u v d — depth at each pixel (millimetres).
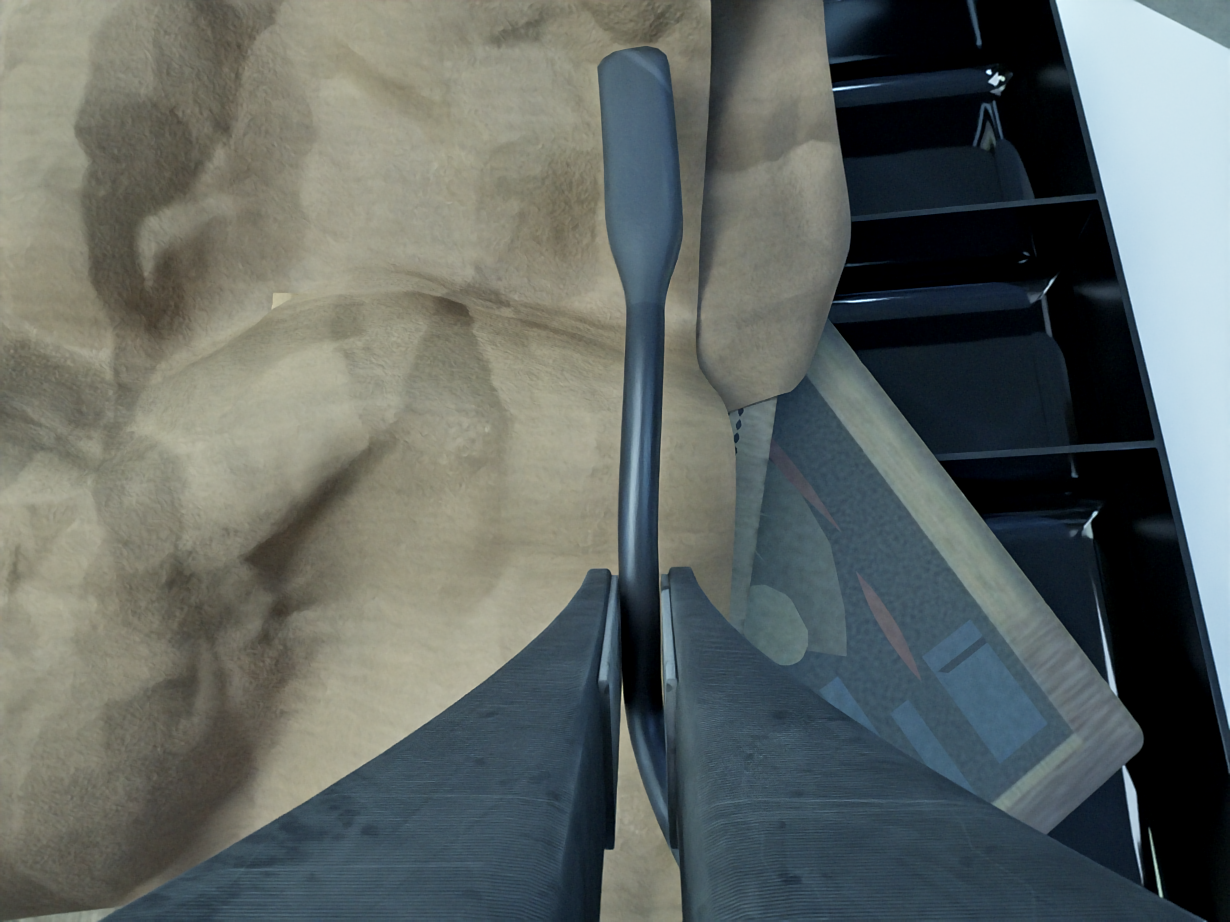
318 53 178
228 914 63
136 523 147
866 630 196
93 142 163
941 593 201
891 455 209
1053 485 238
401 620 167
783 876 65
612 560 157
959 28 287
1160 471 214
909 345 273
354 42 175
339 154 183
